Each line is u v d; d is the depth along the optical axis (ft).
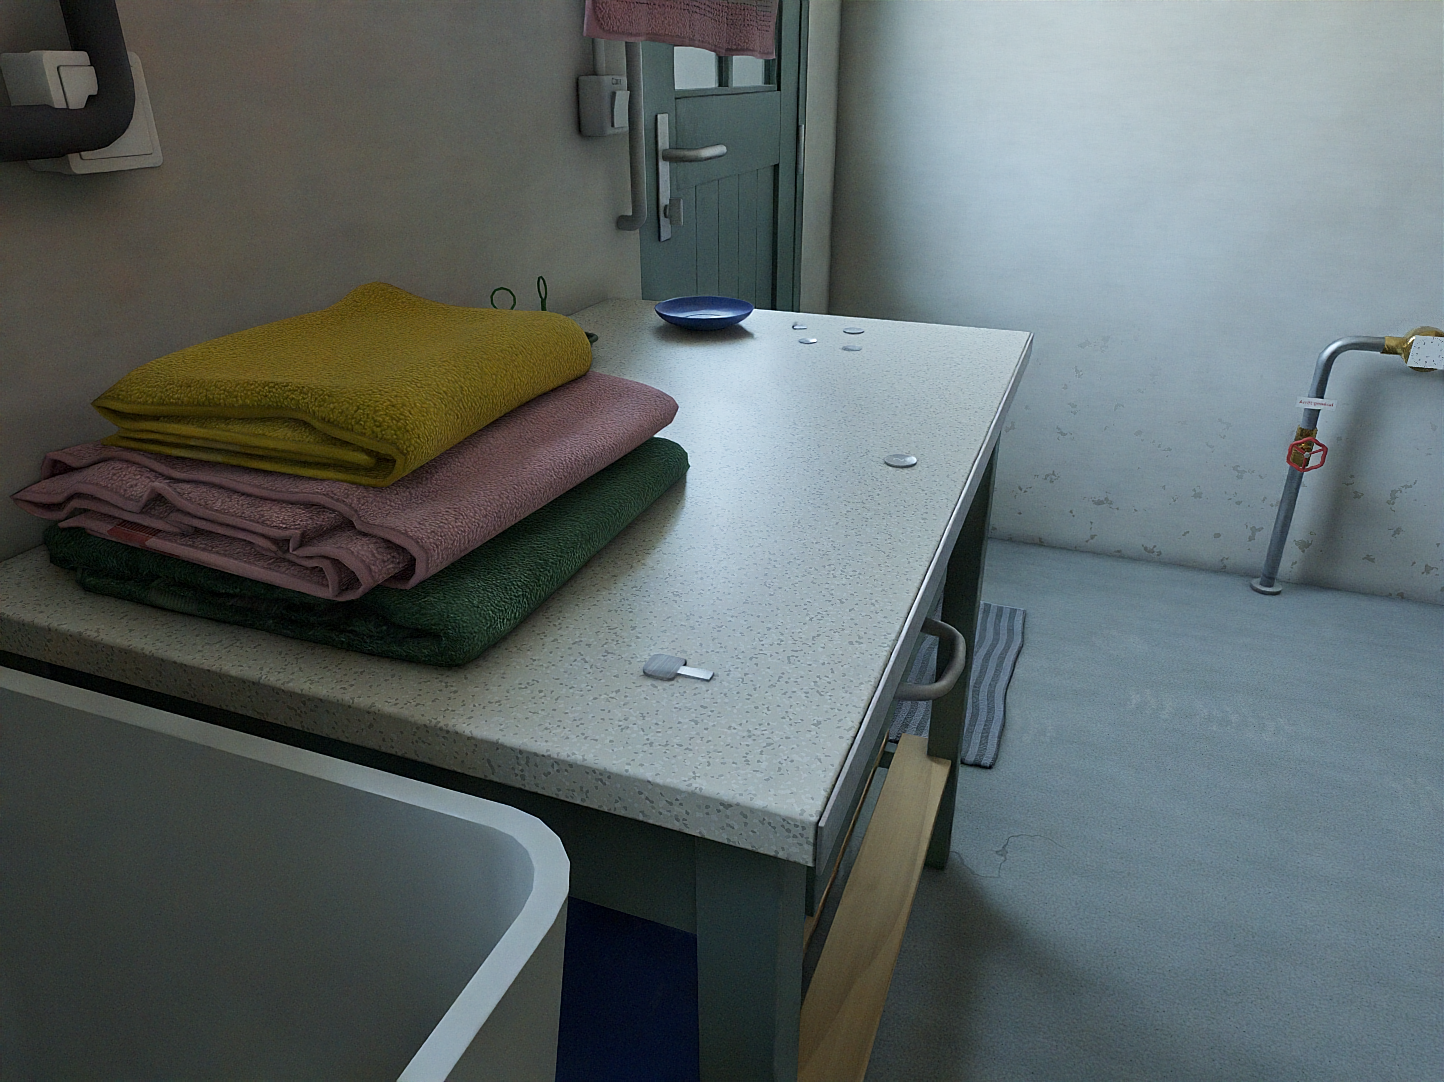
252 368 2.172
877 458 2.847
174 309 2.593
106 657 1.967
